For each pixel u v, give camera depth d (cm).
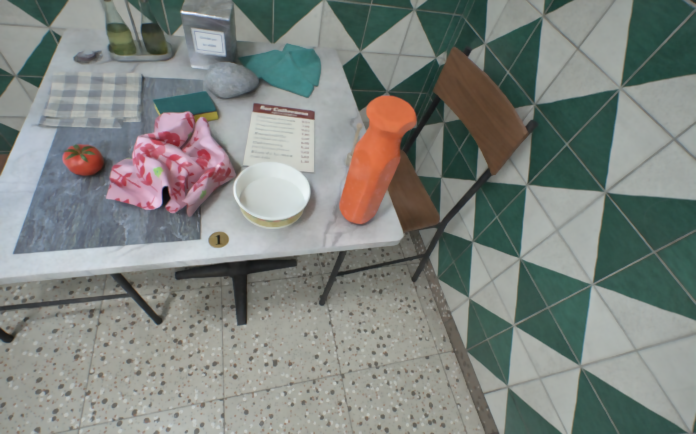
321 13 102.1
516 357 100.2
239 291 124.7
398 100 47.7
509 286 100.8
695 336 58.8
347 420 111.1
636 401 68.9
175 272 125.7
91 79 72.8
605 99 70.3
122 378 105.6
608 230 71.7
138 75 75.9
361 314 133.1
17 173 57.3
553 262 85.4
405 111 46.5
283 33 104.6
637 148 65.3
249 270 130.0
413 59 122.2
